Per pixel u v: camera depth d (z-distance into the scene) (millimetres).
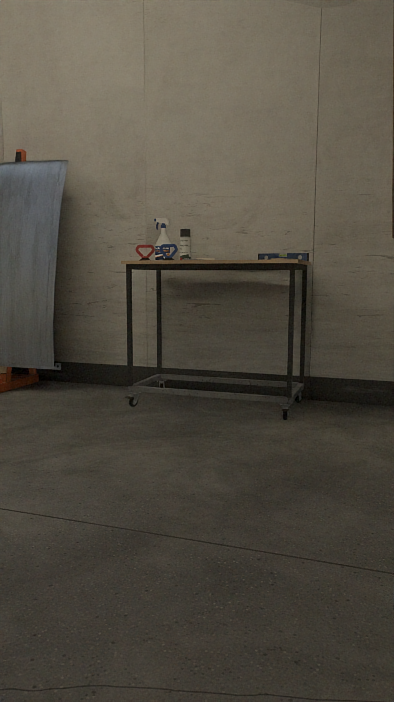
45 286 3576
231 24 3346
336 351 3383
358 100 3170
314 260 3358
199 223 3563
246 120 3386
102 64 3643
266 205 3411
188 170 3543
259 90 3340
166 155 3578
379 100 3135
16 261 3633
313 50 3215
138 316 3784
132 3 3527
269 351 3518
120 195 3717
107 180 3734
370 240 3241
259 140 3376
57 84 3765
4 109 3921
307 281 3387
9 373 3741
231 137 3429
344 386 3394
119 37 3582
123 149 3669
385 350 3290
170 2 3448
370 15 3097
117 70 3614
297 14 3219
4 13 3827
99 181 3754
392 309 3249
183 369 3725
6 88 3895
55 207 3606
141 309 3771
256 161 3397
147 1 3494
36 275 3593
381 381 3319
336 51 3176
